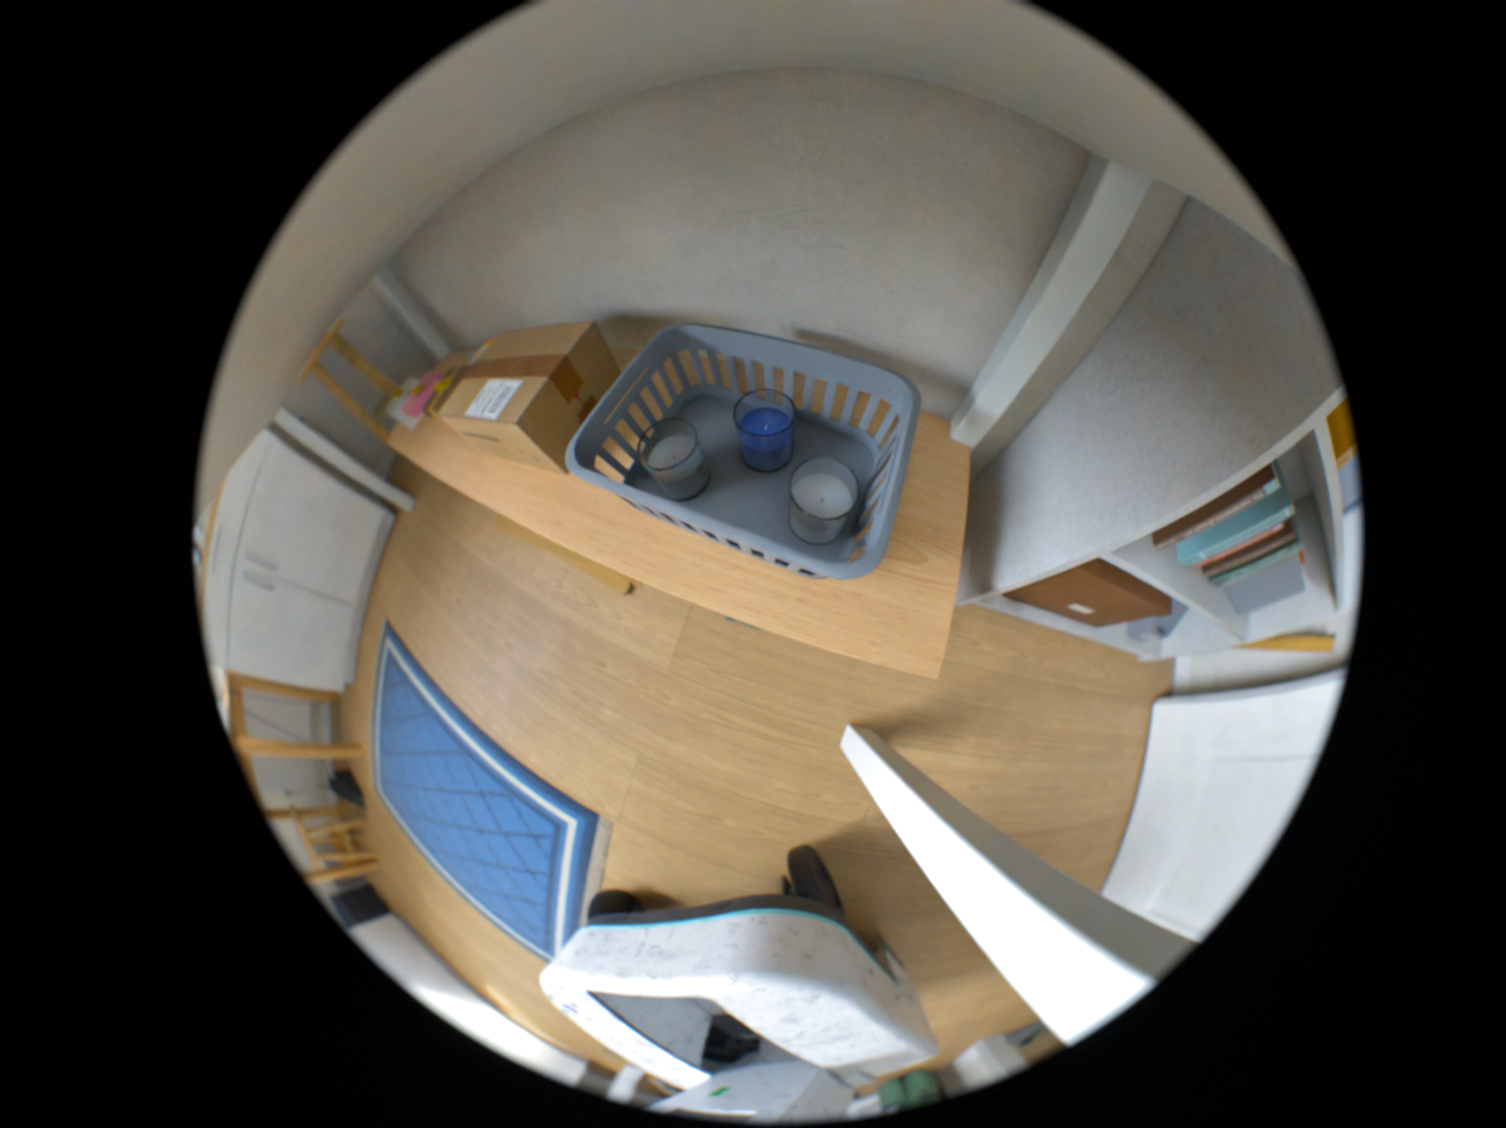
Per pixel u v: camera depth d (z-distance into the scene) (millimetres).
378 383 568
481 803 436
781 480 461
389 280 302
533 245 373
